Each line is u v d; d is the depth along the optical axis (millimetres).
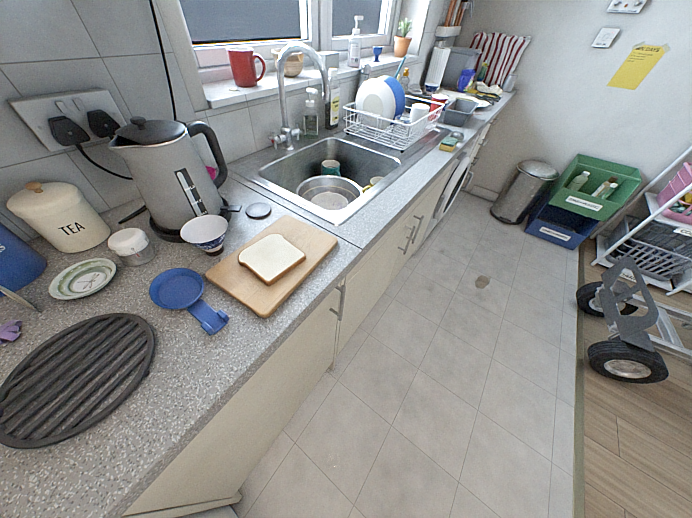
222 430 503
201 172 522
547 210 2179
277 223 601
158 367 373
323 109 1091
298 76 965
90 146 547
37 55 441
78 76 488
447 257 1847
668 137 1592
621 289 1348
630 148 1711
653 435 1122
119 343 395
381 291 1325
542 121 1898
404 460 1008
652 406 1205
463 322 1468
